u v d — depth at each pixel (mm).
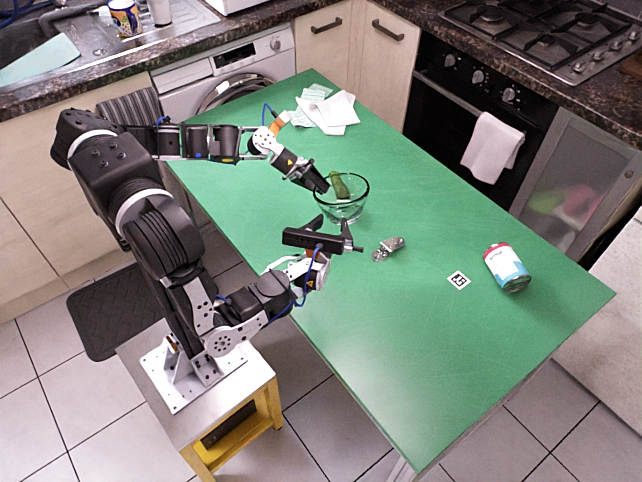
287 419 1713
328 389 1782
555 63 1489
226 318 886
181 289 758
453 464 1618
